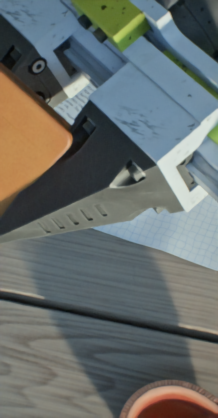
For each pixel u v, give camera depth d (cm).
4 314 60.9
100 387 58.2
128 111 34.7
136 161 34.0
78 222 36.6
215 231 64.0
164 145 33.6
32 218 36.2
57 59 39.0
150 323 61.0
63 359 59.2
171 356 59.3
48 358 59.3
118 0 35.8
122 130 34.6
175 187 35.1
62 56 39.2
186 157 34.5
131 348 59.6
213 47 36.7
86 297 61.5
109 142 34.9
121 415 54.7
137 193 35.1
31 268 62.7
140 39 35.9
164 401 56.0
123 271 62.5
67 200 35.5
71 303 61.5
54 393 58.0
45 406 57.6
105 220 36.7
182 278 62.2
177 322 60.6
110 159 34.7
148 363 59.0
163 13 34.8
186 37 36.0
